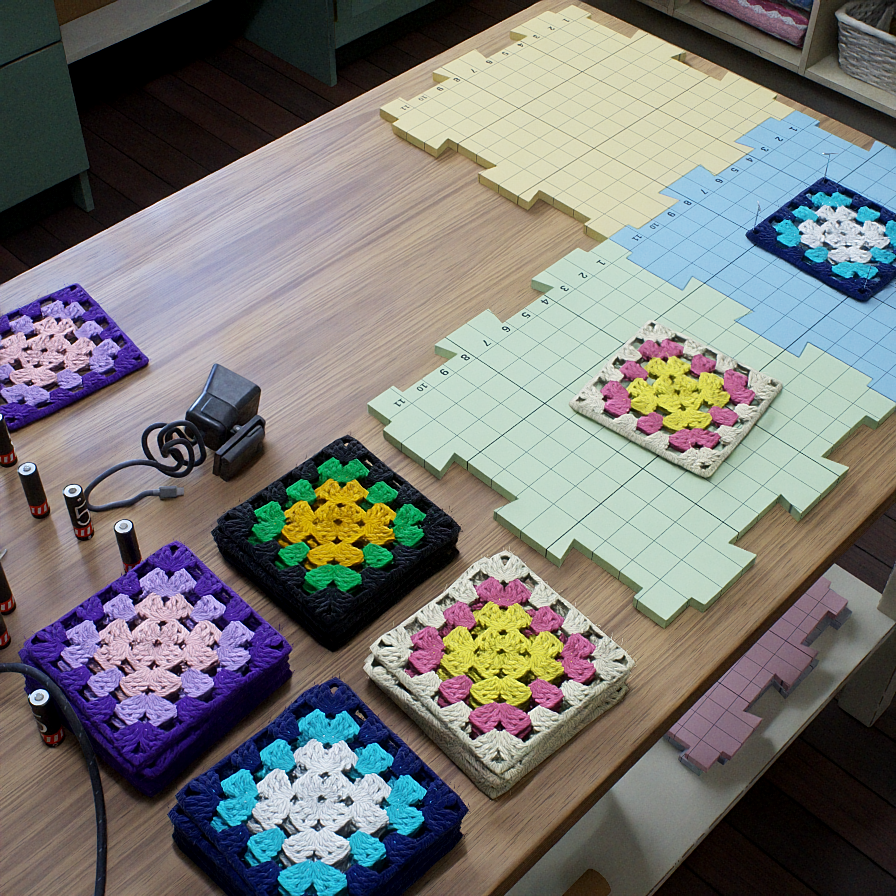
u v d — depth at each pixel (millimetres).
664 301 1168
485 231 1249
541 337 1134
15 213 2445
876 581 1929
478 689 865
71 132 2361
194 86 2814
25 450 1051
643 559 970
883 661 1667
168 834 828
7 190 2325
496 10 3047
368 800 798
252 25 2903
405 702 866
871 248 1222
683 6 2877
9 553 980
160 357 1126
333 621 903
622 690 899
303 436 1065
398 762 815
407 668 883
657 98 1391
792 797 1690
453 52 1469
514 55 1447
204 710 838
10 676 907
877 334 1141
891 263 1204
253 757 816
